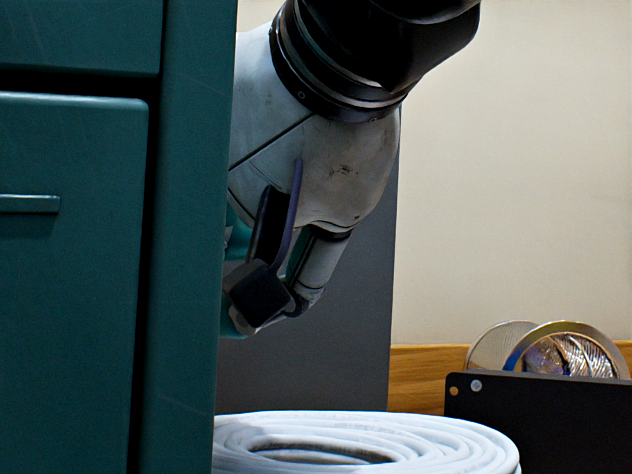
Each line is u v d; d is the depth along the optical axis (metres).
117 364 0.332
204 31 0.346
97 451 0.329
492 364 0.942
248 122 0.583
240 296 0.538
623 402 0.766
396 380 1.019
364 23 0.539
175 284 0.339
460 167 1.068
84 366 0.328
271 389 0.824
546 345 1.009
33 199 0.324
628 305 1.129
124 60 0.338
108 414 0.330
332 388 0.821
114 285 0.333
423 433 0.685
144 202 0.345
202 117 0.345
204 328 0.342
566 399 0.771
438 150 1.061
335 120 0.576
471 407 0.777
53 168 0.328
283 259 0.538
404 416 0.718
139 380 0.338
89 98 0.334
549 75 1.108
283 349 0.826
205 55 0.346
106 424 0.330
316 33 0.558
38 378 0.324
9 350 0.321
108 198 0.333
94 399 0.329
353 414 0.721
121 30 0.338
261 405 0.824
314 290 0.643
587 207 1.117
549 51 1.110
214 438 0.648
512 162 1.089
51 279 0.326
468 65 1.076
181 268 0.340
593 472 0.765
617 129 1.134
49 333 0.325
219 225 0.345
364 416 0.719
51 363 0.325
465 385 0.779
